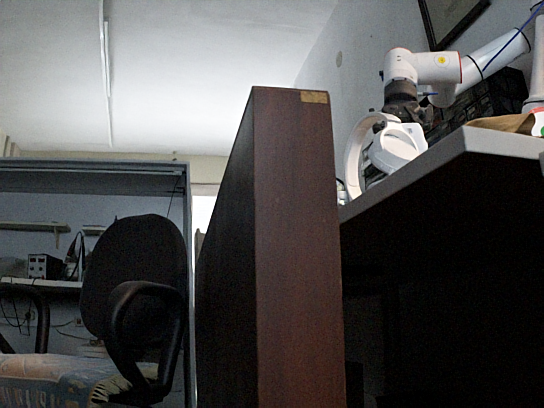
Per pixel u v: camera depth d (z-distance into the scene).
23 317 2.343
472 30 1.556
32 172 2.394
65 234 2.552
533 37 1.023
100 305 1.472
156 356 2.082
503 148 0.393
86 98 4.217
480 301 1.515
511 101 1.246
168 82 4.041
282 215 0.392
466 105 1.350
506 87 1.344
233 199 0.549
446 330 1.712
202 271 1.264
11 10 2.685
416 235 0.793
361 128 0.778
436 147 0.431
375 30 2.417
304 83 3.755
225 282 0.627
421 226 0.713
